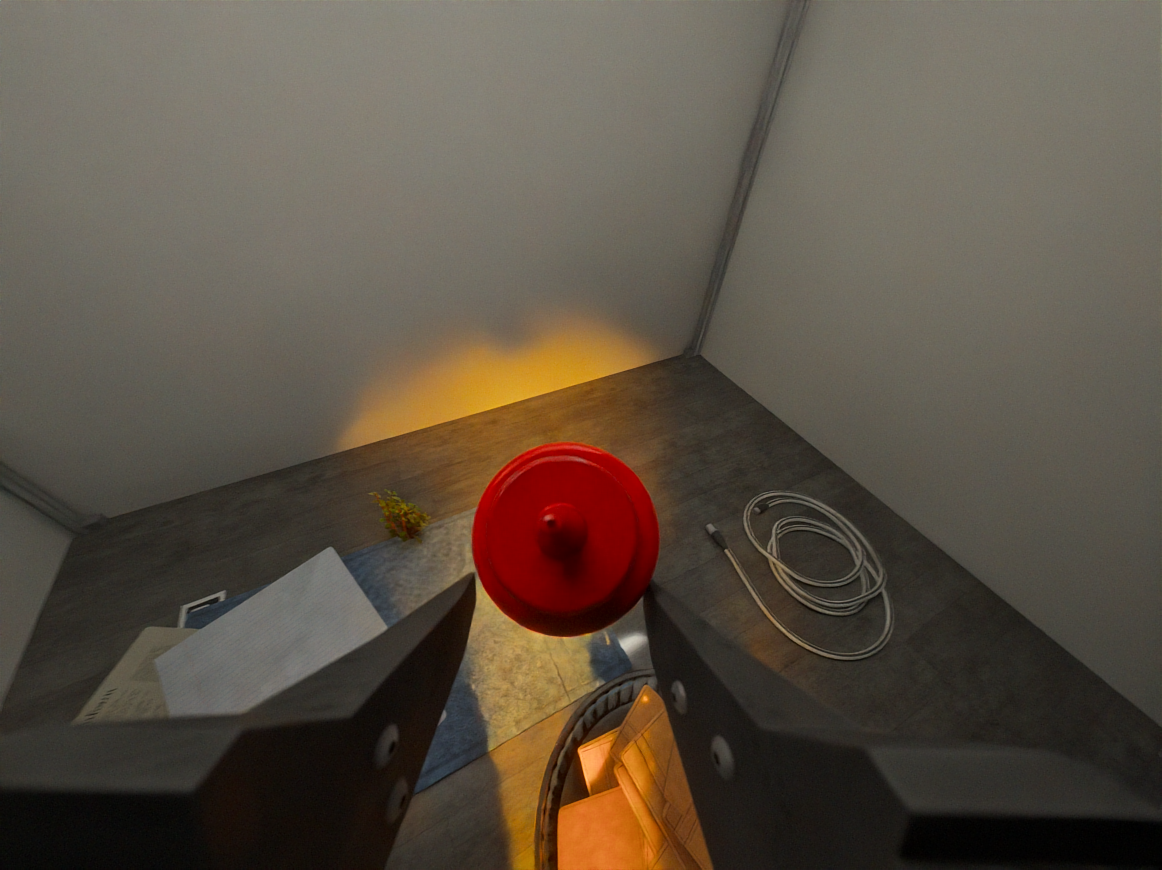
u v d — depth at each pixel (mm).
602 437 770
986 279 486
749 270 785
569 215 630
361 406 682
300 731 51
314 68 410
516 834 384
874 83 528
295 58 400
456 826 387
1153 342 393
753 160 692
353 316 582
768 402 837
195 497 644
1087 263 415
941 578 585
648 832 328
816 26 568
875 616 543
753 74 616
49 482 545
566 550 90
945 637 527
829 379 703
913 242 540
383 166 486
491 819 391
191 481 633
